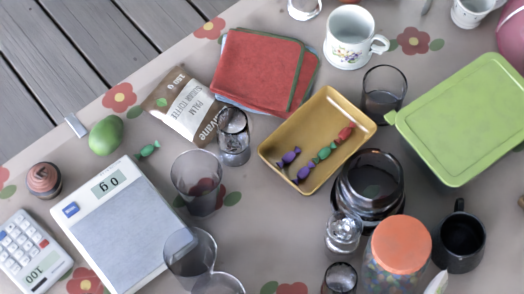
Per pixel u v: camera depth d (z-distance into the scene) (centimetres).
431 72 170.7
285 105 165.9
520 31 165.8
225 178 161.9
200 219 158.7
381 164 158.2
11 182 162.1
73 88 260.2
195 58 172.5
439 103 157.8
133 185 157.6
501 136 154.9
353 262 155.0
